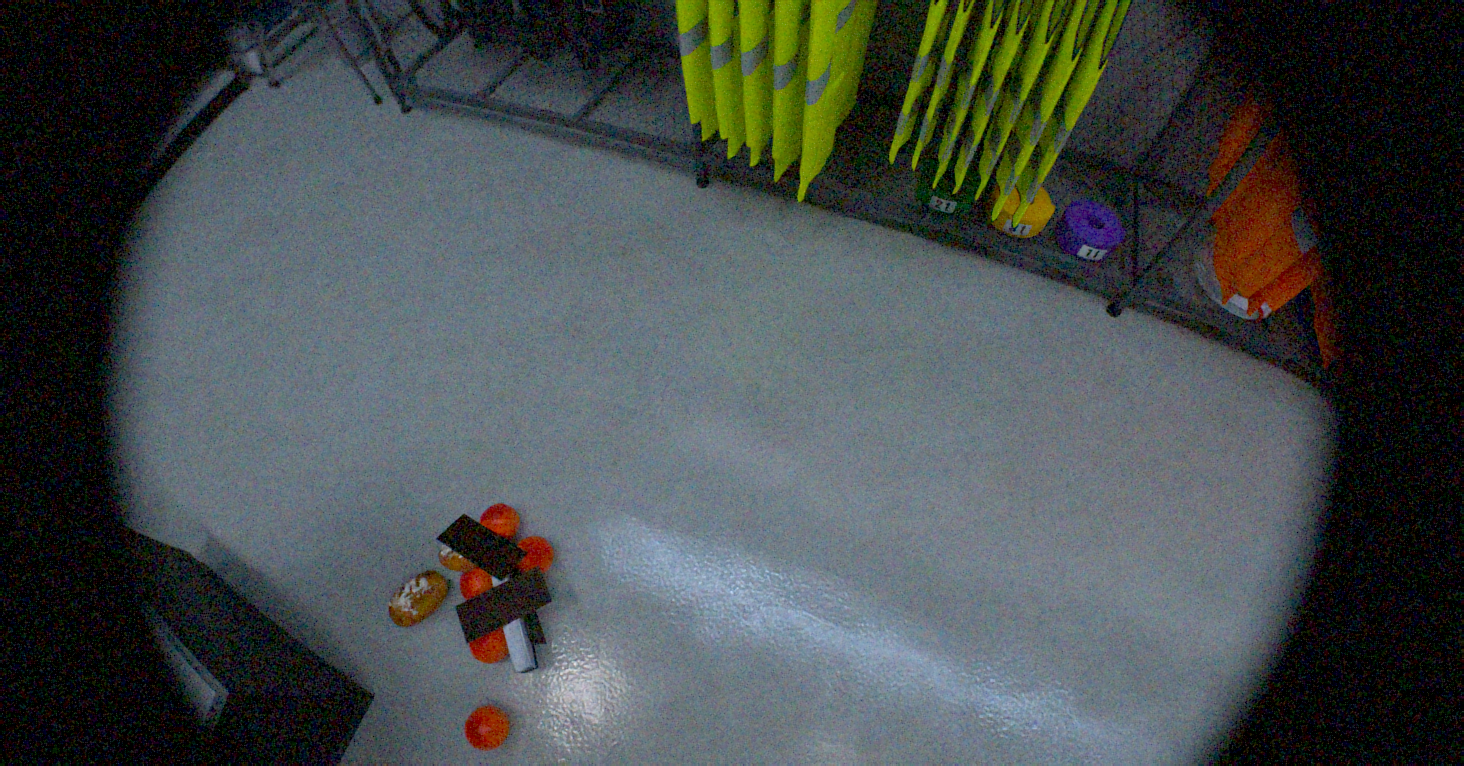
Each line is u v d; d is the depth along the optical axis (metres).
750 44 0.952
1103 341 1.274
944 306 1.332
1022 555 1.055
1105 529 1.069
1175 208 1.322
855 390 1.235
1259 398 1.188
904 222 1.461
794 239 1.444
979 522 1.090
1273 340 1.126
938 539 1.078
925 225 1.454
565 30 1.550
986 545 1.068
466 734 0.880
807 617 1.020
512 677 0.983
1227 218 1.077
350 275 1.446
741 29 0.919
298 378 1.299
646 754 0.921
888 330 1.305
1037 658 0.966
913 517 1.100
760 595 1.041
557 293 1.387
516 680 0.981
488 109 1.607
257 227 1.563
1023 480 1.126
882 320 1.319
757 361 1.277
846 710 0.944
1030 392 1.218
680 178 1.562
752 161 1.246
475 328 1.346
